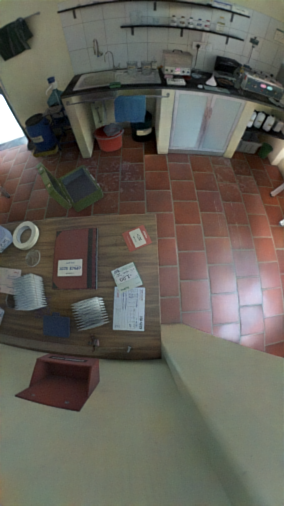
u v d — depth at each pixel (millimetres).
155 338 574
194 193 1810
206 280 1543
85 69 1309
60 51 1042
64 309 607
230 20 676
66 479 76
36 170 1985
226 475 68
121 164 1948
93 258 645
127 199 1798
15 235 671
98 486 75
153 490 73
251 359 322
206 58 1148
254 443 85
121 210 1761
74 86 1233
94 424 189
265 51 896
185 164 1934
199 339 653
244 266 1568
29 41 818
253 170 1923
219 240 1649
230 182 1858
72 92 1186
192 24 773
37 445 118
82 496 58
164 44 1070
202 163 1941
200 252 1618
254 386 198
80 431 167
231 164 1946
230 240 1650
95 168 1941
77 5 535
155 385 345
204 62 1226
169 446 142
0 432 116
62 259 645
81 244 661
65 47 1010
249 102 1203
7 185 1942
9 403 193
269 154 1955
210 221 1710
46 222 713
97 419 204
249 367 279
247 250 1616
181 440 151
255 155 2011
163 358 569
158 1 570
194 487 71
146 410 237
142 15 756
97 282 635
